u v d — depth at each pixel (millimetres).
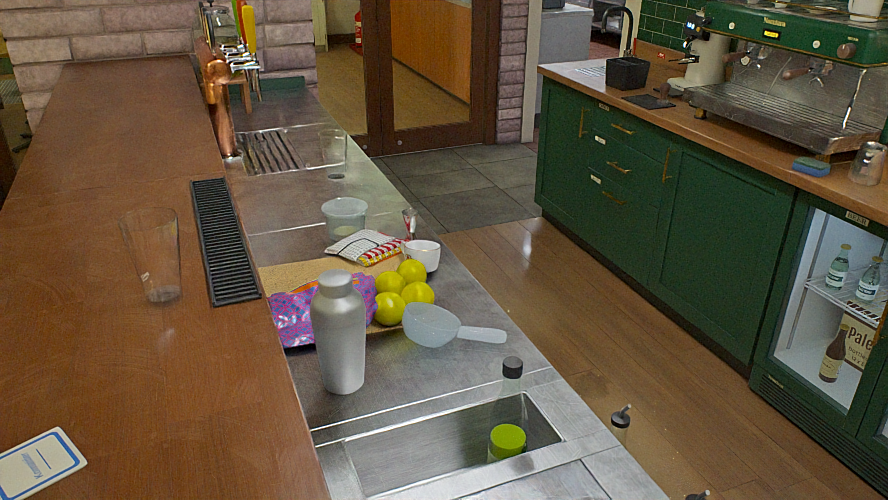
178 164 1696
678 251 2817
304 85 3112
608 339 2884
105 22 2719
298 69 3089
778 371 2417
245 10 1985
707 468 2233
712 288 2665
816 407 2288
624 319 3020
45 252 1277
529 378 1234
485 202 4174
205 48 2111
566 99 3419
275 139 2453
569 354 2789
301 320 1388
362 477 1145
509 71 4904
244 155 2301
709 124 2613
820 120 2272
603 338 2890
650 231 2956
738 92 2599
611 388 2596
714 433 2379
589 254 3569
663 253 2899
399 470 1171
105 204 1476
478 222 3918
